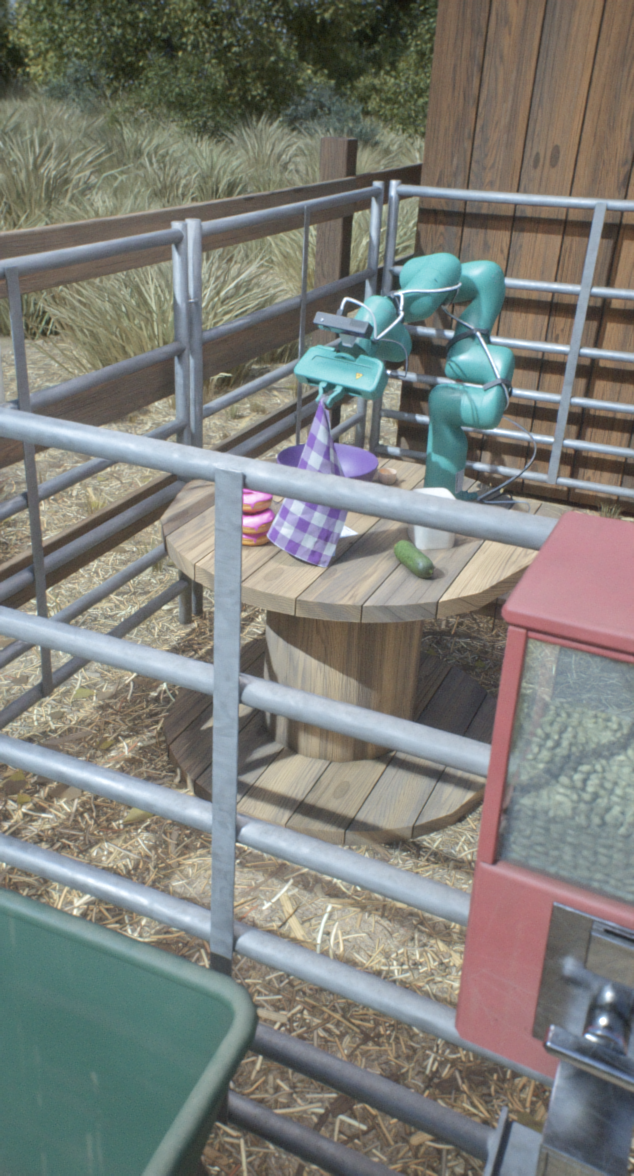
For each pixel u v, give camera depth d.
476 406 2.344
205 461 1.145
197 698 2.749
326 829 2.299
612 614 0.727
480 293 2.392
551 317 3.961
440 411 2.376
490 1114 1.764
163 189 11.810
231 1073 1.022
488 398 2.339
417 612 2.071
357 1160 1.514
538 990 0.861
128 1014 1.154
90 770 1.439
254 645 3.016
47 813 2.374
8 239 2.288
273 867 2.242
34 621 1.371
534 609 0.730
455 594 2.104
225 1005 1.094
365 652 2.392
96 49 19.459
